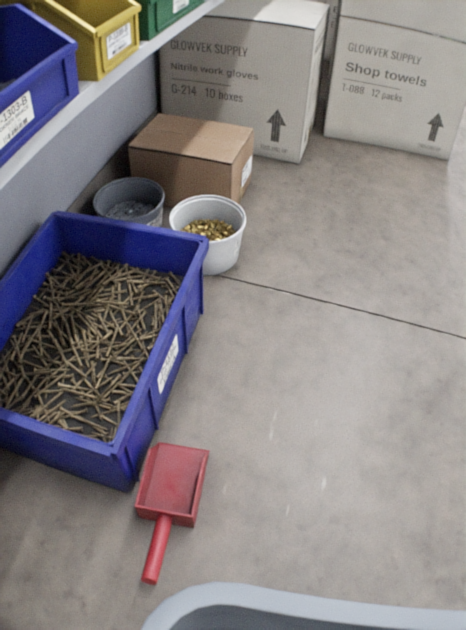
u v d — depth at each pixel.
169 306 0.892
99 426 0.735
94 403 0.761
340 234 1.162
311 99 1.277
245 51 1.129
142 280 0.928
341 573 0.687
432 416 0.864
